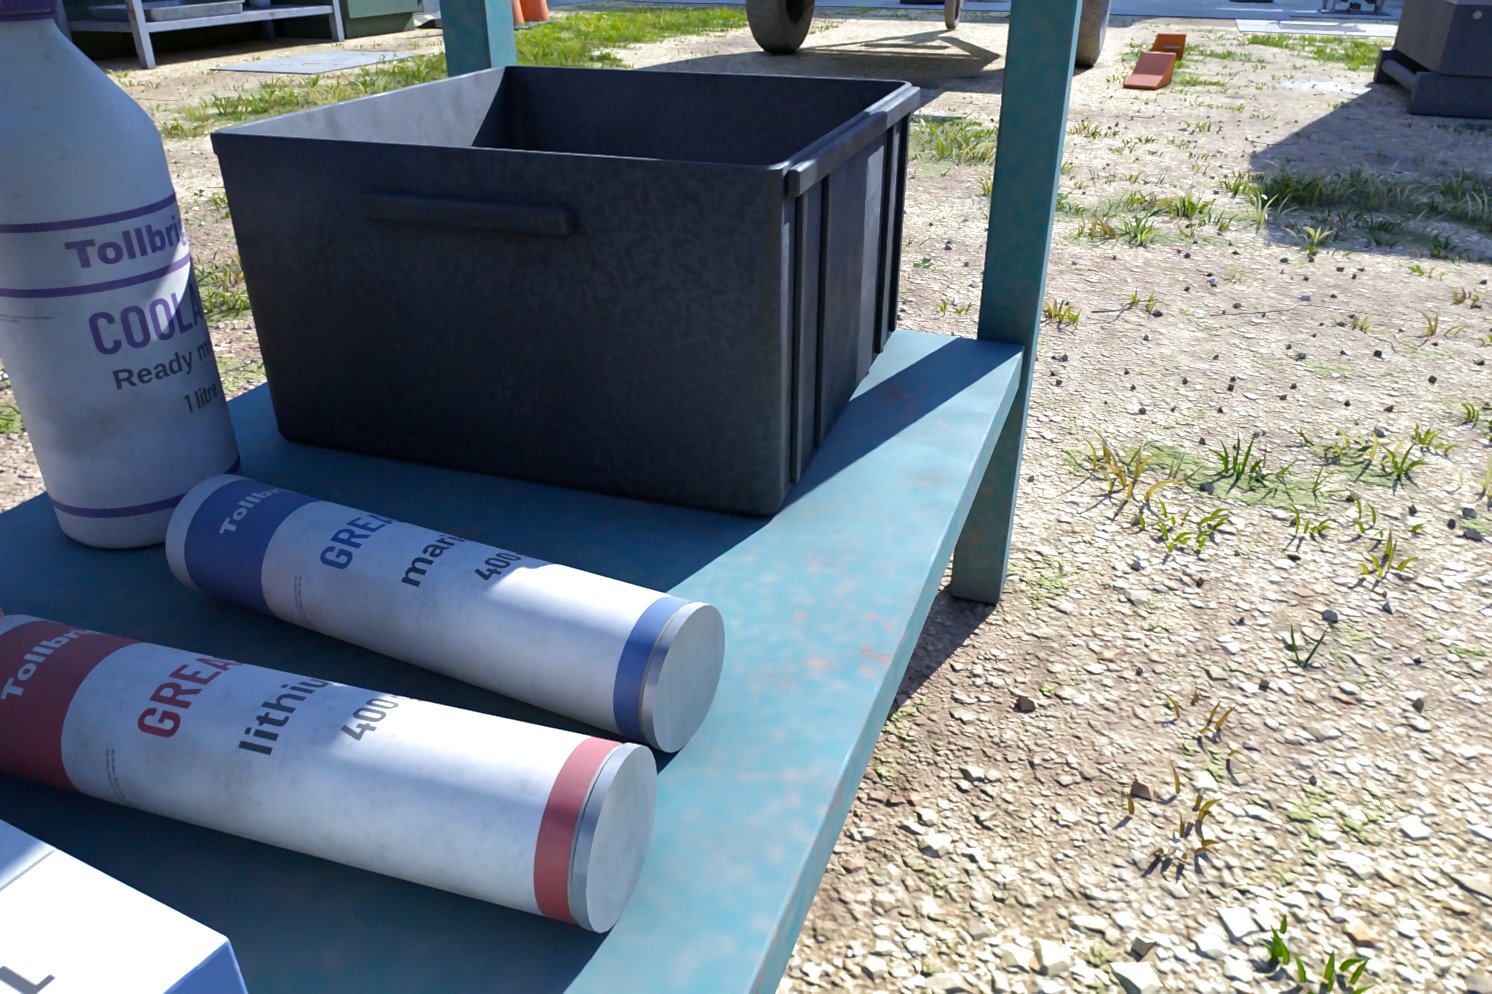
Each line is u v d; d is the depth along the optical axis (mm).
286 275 549
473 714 323
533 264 499
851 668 422
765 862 334
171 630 444
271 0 5236
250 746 314
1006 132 691
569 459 544
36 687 335
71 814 351
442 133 709
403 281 527
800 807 355
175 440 488
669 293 484
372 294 537
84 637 353
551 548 503
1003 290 737
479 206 482
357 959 302
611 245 482
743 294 472
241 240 548
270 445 602
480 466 565
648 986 295
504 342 524
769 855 337
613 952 305
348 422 581
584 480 547
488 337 526
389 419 570
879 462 583
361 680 415
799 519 527
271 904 319
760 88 722
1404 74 3369
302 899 321
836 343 591
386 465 580
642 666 354
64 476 480
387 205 496
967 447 600
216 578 432
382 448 581
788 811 354
